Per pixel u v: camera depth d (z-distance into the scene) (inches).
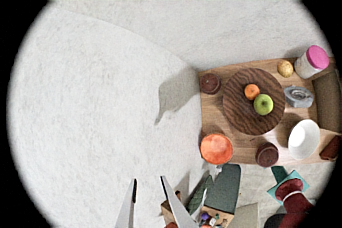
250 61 10.39
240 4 2.55
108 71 5.11
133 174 6.15
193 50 10.40
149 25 5.82
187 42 8.79
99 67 4.51
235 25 4.94
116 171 5.07
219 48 9.30
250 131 9.55
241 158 11.75
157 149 8.60
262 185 24.95
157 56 9.02
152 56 8.46
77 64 3.16
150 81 8.32
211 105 15.86
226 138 12.27
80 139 3.49
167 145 9.76
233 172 32.39
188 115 13.55
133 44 6.54
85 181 3.00
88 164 3.57
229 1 2.66
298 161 4.26
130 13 3.96
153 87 8.61
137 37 6.76
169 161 9.83
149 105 8.19
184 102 12.84
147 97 8.04
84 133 3.77
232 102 12.16
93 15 2.66
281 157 6.79
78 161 3.06
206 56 11.65
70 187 1.97
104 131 4.92
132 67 6.73
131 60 6.59
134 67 6.88
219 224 12.61
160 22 5.62
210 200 19.78
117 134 5.68
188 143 13.30
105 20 3.72
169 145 10.01
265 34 4.34
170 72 10.73
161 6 3.85
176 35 7.59
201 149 14.36
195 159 15.22
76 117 3.42
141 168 6.88
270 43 5.15
